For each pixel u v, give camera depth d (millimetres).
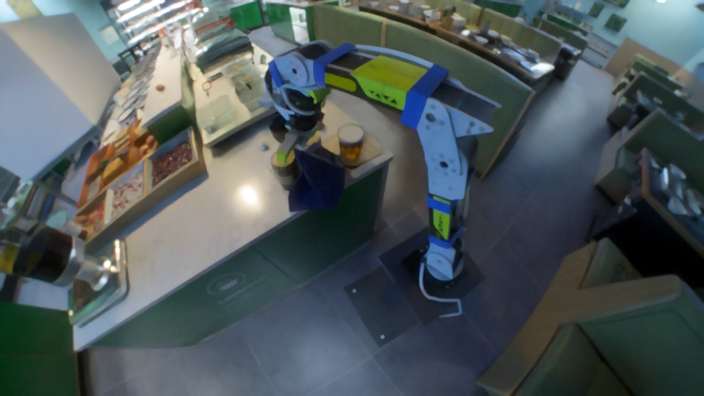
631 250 919
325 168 622
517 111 1063
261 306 1125
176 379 929
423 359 1027
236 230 630
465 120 194
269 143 817
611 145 1606
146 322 558
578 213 1408
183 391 890
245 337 1130
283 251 796
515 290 1170
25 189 1448
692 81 1508
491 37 1776
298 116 395
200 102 948
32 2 1321
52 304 1077
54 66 778
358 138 624
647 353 353
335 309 1227
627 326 426
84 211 645
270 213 656
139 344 625
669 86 1898
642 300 383
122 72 3236
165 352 1021
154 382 891
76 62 1027
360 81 240
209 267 573
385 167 793
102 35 2498
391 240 1444
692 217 537
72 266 356
